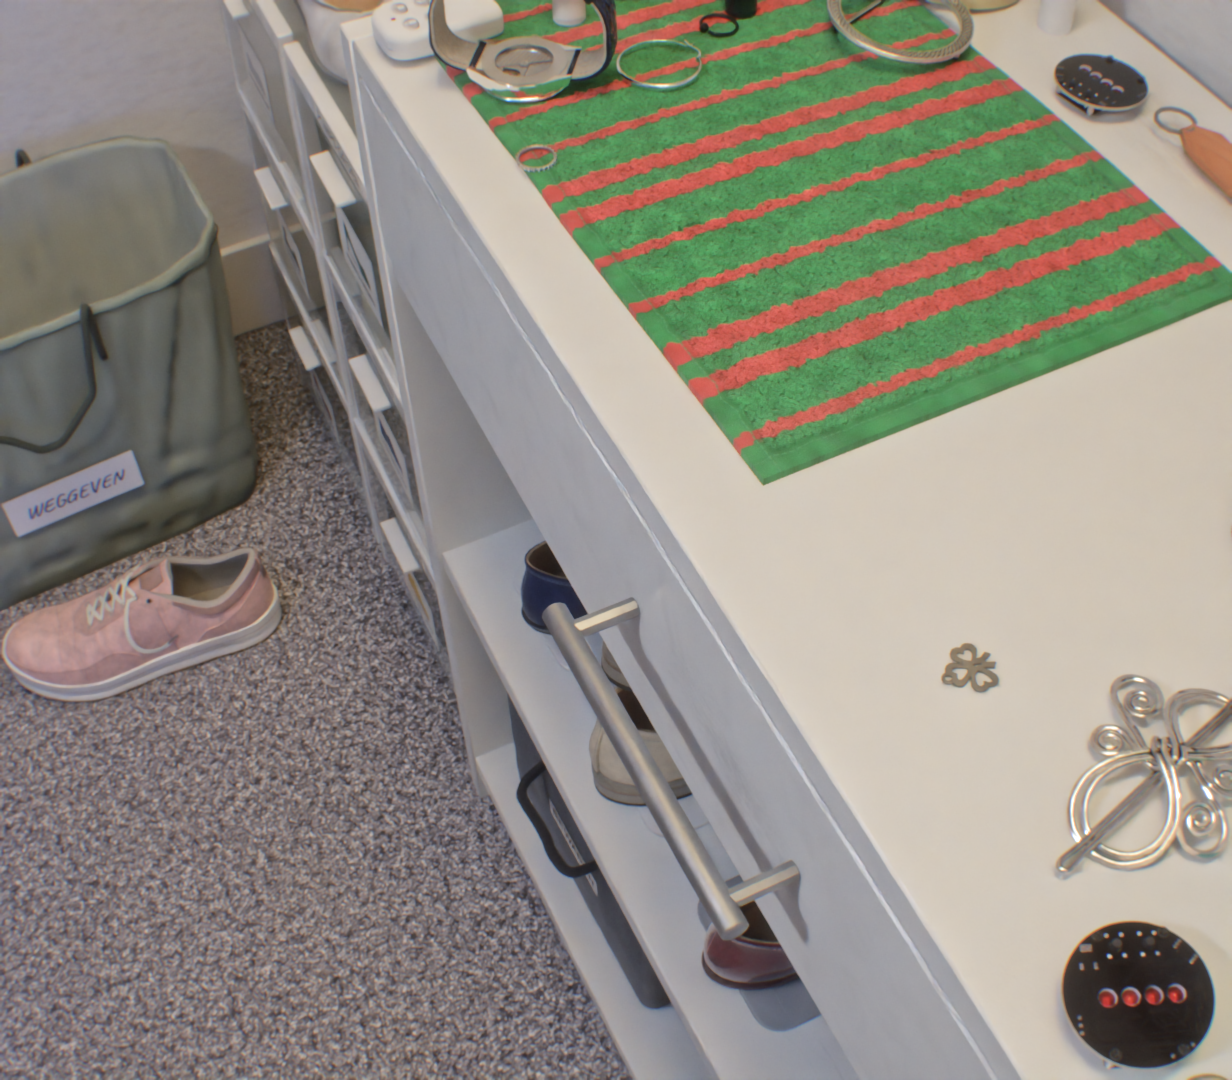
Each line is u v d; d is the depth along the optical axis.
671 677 0.589
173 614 1.328
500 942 1.214
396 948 1.211
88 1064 1.144
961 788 0.456
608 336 0.581
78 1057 1.148
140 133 1.432
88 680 1.339
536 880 1.175
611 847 0.896
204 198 1.523
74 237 1.411
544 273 0.604
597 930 1.147
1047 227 0.614
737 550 0.515
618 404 0.558
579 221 0.618
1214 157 0.644
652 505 0.532
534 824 1.070
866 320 0.579
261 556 1.466
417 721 1.347
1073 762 0.461
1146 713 0.463
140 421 1.340
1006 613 0.497
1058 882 0.436
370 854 1.265
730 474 0.536
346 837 1.275
